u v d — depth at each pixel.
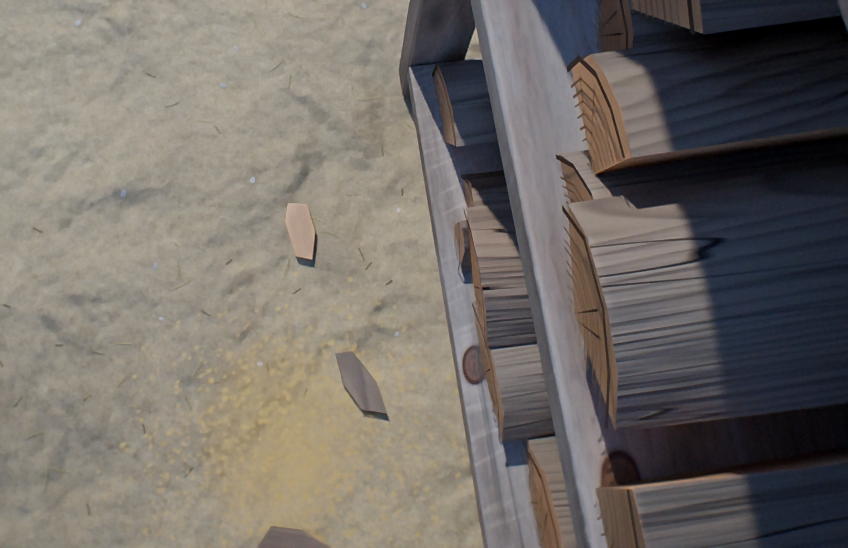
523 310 0.735
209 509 0.848
